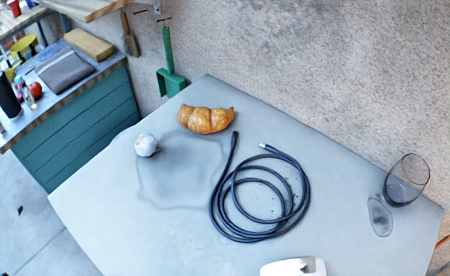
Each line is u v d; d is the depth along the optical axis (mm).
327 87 535
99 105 1081
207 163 571
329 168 551
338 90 520
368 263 403
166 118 660
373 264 399
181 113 609
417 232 425
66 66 997
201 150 594
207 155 584
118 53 1068
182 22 714
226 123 608
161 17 759
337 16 423
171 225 479
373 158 549
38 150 914
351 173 539
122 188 532
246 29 587
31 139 867
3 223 1183
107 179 546
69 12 509
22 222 1206
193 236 464
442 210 447
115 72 1067
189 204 508
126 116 1243
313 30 476
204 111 597
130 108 1239
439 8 276
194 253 442
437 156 416
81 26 1225
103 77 1012
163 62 904
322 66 513
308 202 493
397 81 410
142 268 421
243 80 699
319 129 620
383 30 376
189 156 584
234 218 487
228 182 539
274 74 616
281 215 480
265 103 687
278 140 606
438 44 311
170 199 516
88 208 498
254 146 597
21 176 1418
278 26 525
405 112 430
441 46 309
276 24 525
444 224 469
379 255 409
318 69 524
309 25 475
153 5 748
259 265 424
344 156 569
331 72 506
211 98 703
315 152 580
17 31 1042
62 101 904
